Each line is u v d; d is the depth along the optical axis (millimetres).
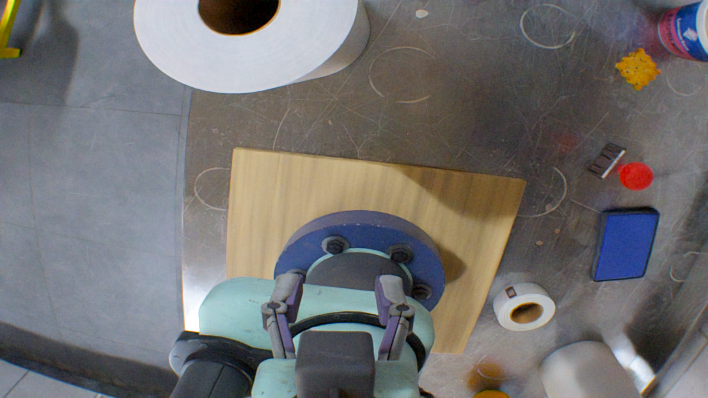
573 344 583
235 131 498
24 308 1738
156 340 1734
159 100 1384
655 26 433
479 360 599
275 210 513
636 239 511
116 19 1290
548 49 453
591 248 532
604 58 452
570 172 499
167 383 1835
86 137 1435
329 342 145
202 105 489
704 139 476
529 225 524
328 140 498
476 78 468
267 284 363
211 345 353
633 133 480
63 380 1807
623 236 510
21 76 1360
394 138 494
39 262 1632
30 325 1776
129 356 1786
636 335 581
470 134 490
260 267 540
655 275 544
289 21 241
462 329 563
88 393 1719
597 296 557
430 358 599
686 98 460
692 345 511
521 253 537
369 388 133
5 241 1609
